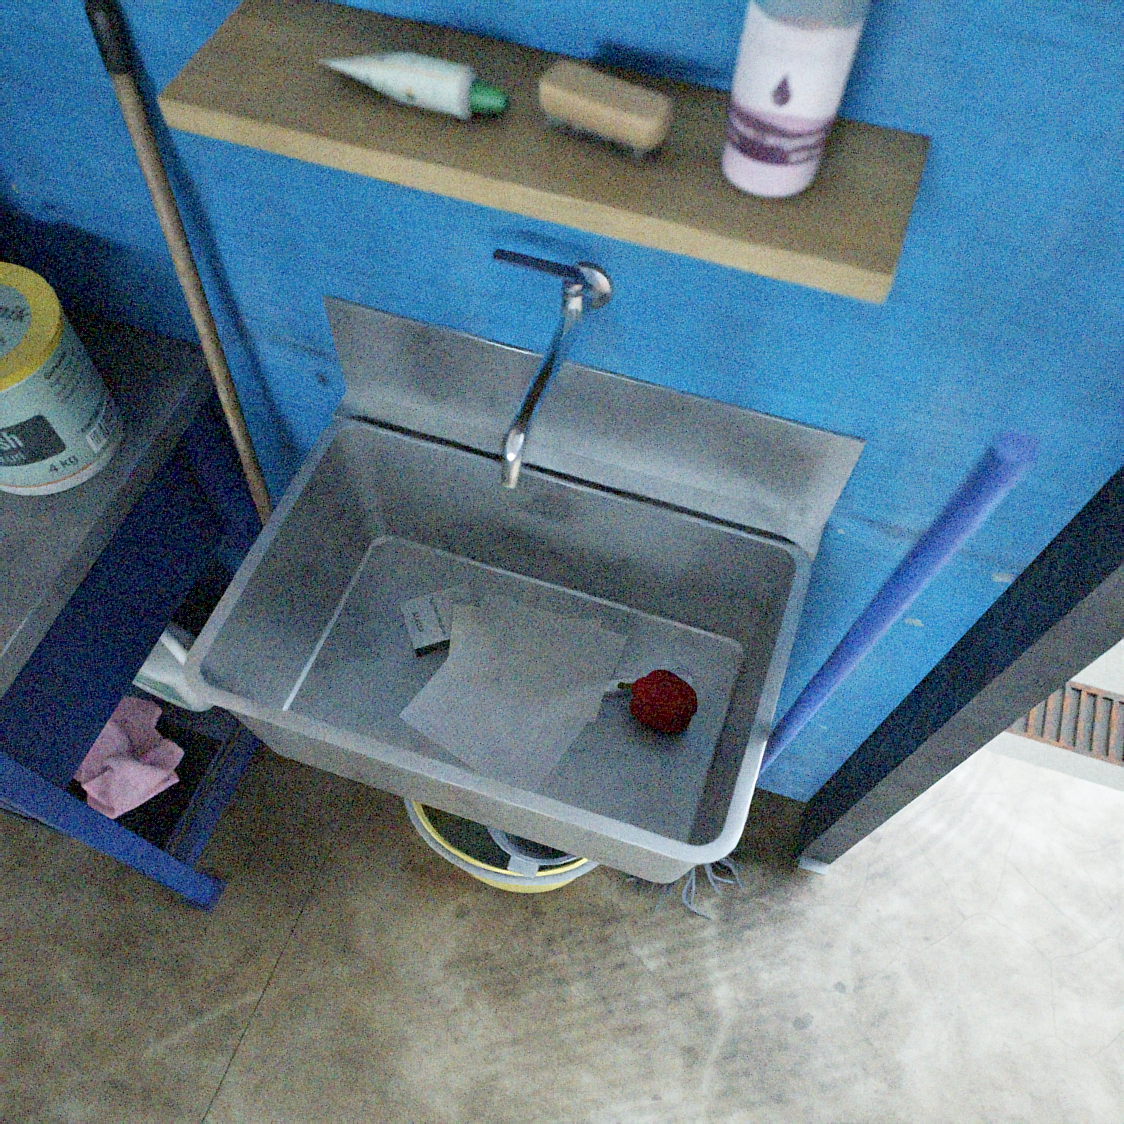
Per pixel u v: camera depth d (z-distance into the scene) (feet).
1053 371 2.496
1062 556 2.929
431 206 2.694
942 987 5.431
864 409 2.835
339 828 5.776
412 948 5.463
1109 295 2.255
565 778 3.644
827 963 5.477
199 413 3.850
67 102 2.800
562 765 3.667
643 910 5.592
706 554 3.492
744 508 3.378
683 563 3.589
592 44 2.131
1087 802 5.960
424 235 2.800
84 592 3.736
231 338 3.575
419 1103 5.096
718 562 3.510
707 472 3.317
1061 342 2.411
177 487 4.125
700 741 3.726
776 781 5.762
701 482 3.378
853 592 3.705
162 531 4.121
